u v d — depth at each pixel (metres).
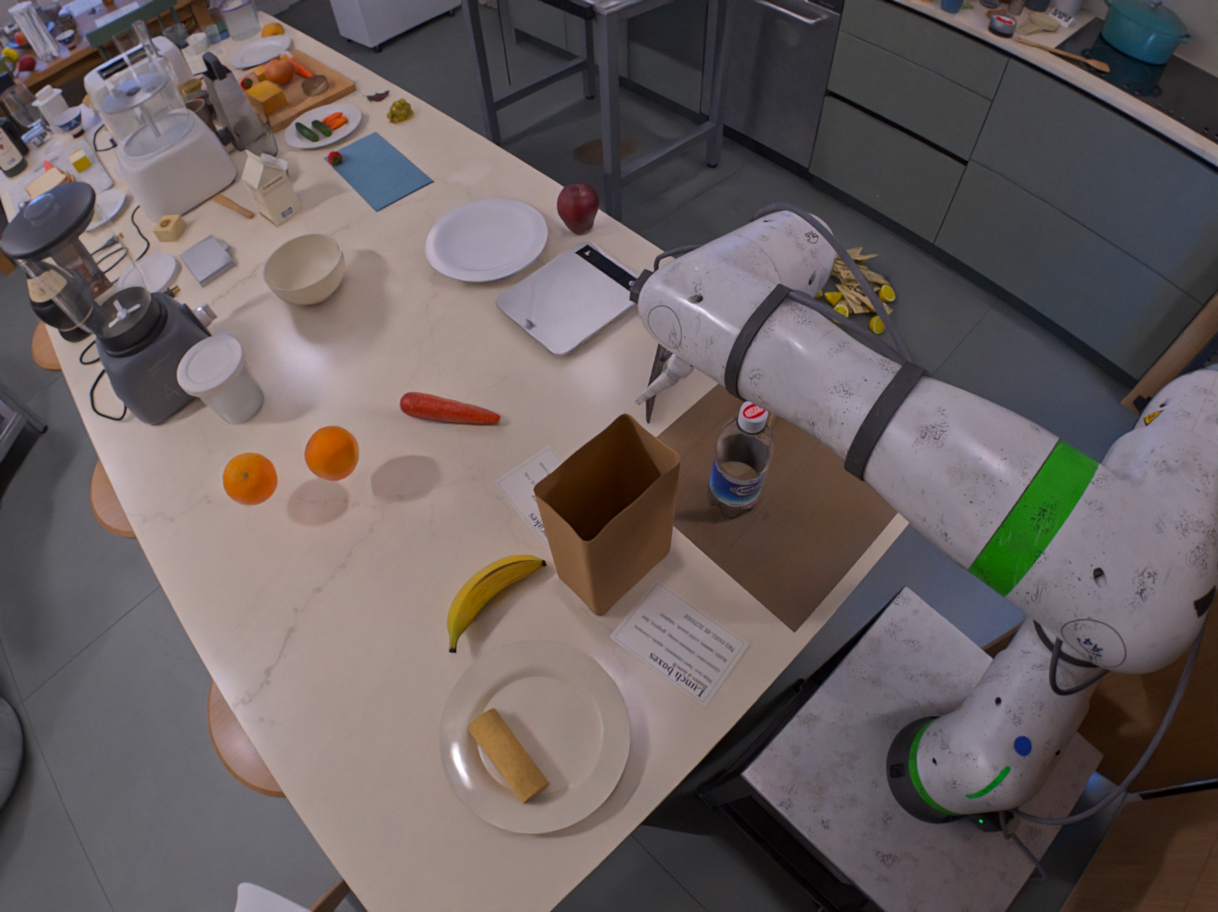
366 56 3.476
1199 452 0.416
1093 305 2.029
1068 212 1.903
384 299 1.165
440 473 0.976
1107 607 0.390
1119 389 2.158
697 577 0.885
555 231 1.245
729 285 0.573
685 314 0.587
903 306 2.363
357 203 1.314
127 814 1.493
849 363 0.519
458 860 0.706
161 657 1.729
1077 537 0.402
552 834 0.722
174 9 2.367
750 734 1.622
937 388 0.489
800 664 1.711
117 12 2.509
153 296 1.009
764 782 0.888
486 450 0.995
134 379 0.949
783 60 2.348
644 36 2.767
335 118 1.470
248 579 0.891
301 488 0.966
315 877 1.441
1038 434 0.445
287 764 0.760
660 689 0.809
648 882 1.445
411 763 0.765
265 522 0.937
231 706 0.797
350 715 0.794
